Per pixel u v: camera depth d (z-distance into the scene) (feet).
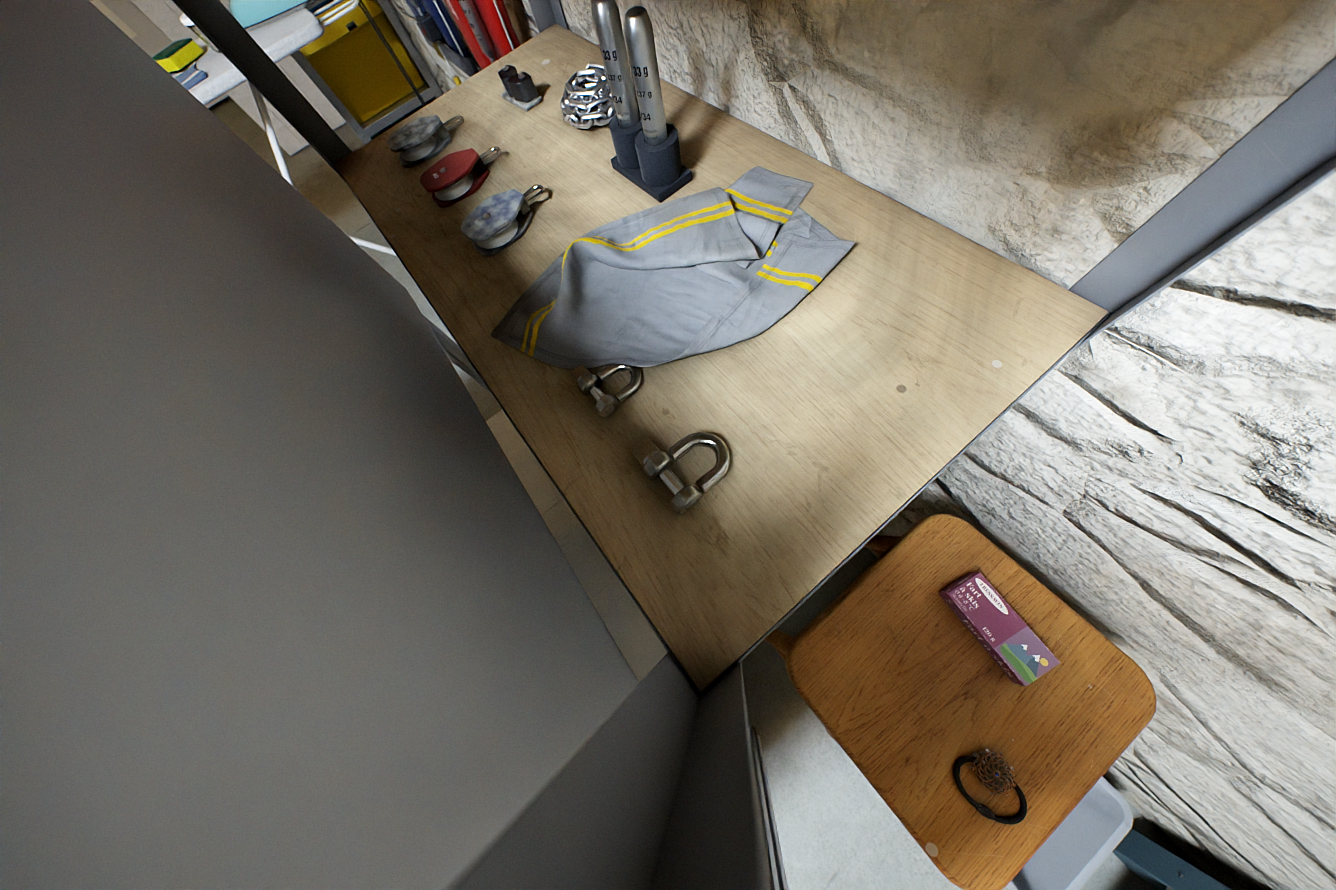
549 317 1.222
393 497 0.968
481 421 2.099
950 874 1.339
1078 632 1.522
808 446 0.995
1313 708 1.268
